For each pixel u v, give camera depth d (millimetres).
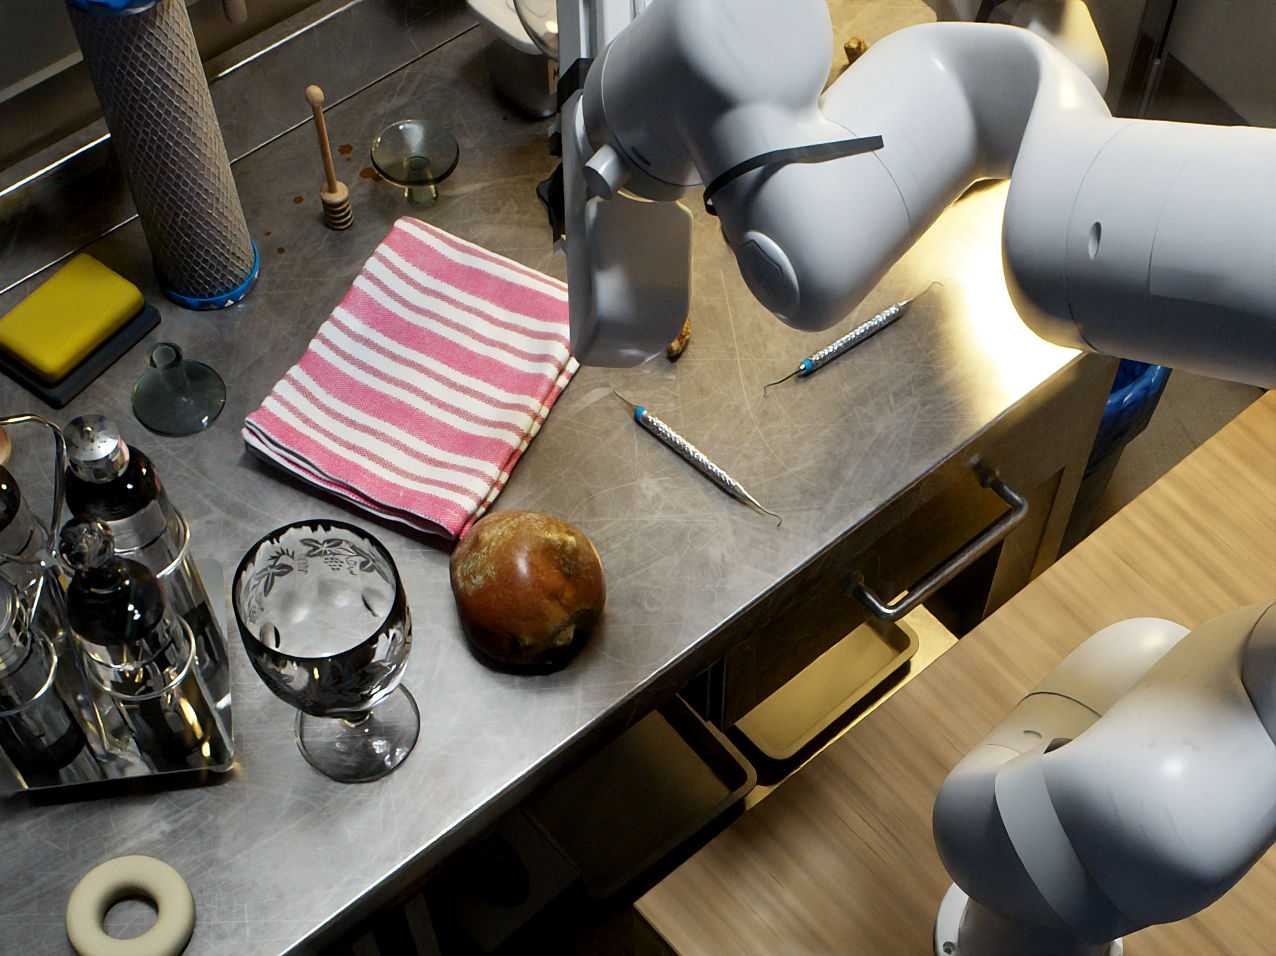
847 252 759
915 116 764
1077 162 652
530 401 1182
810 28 739
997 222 1309
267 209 1257
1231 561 1280
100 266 1184
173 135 1090
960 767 854
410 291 1221
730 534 1177
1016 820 785
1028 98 742
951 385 1243
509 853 1661
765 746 1783
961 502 1333
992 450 1267
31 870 1040
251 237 1245
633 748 1800
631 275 868
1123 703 765
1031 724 851
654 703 1154
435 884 1643
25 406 1172
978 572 2083
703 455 1189
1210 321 620
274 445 1148
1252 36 2090
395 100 1309
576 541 1101
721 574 1163
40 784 1041
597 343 891
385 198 1270
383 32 1284
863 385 1237
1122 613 1254
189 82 1074
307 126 1291
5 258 1188
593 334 883
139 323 1193
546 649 1104
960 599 2144
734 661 1236
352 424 1174
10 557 943
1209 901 761
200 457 1167
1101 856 763
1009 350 1260
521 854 1663
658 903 1134
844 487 1200
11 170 1161
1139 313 644
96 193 1204
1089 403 1381
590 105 820
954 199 803
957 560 1299
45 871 1041
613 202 860
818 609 1279
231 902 1042
